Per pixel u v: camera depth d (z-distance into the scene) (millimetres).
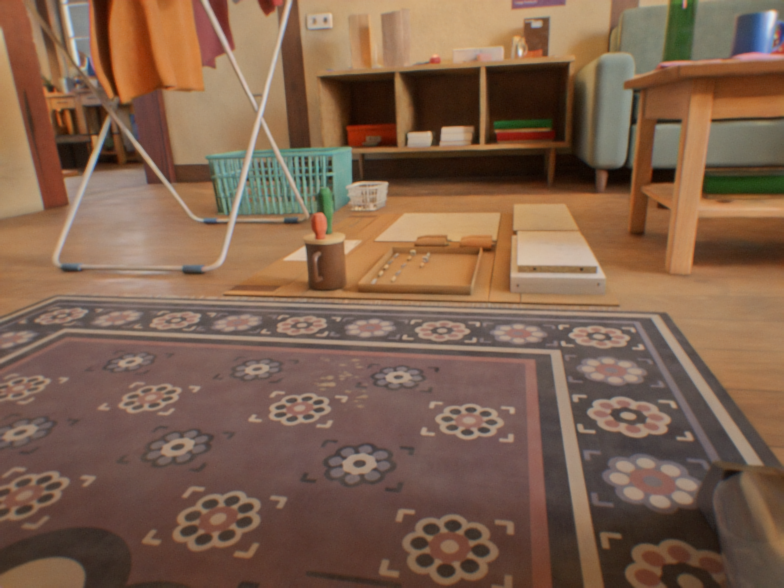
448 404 725
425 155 3482
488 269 1356
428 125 3413
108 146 6289
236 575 463
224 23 1920
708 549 470
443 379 794
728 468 445
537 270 1177
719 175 1344
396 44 2815
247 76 3557
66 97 6250
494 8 3145
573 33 3104
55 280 1447
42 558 491
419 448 631
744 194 1334
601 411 692
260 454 632
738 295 1114
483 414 697
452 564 465
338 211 2367
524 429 660
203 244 1815
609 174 3295
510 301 1119
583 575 449
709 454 598
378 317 1055
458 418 690
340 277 1243
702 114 1154
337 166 2345
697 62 1096
